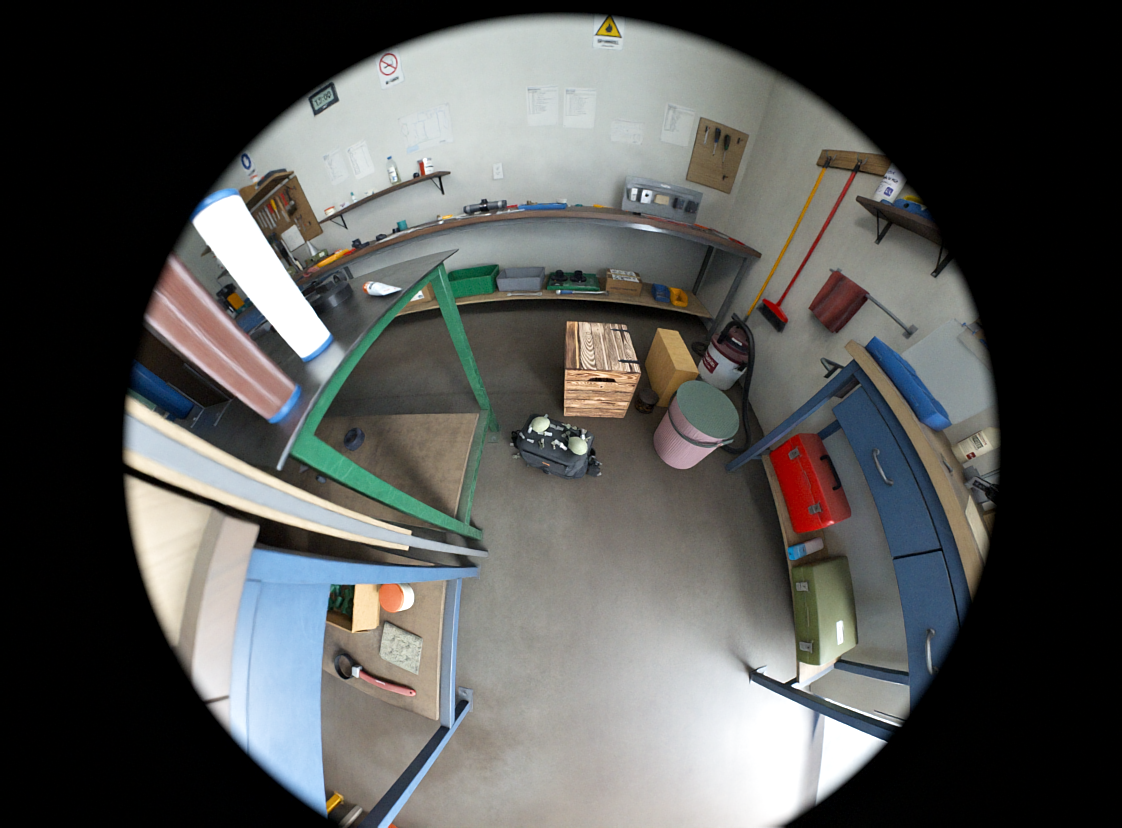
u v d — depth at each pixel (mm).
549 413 1212
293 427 155
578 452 811
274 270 114
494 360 1434
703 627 689
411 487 777
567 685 604
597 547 884
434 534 893
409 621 541
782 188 532
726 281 1327
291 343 185
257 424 161
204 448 61
